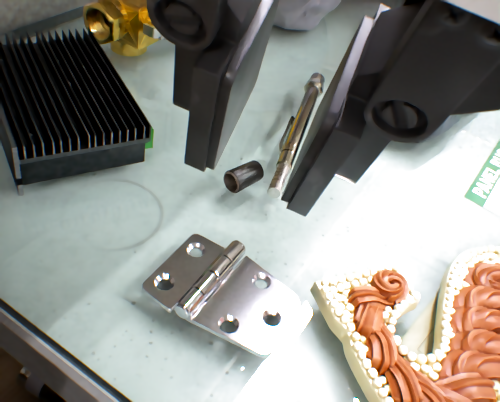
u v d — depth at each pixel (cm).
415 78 7.7
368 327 24.8
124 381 23.5
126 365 24.1
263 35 10.9
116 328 25.3
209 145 11.4
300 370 25.5
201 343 25.6
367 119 8.9
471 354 25.0
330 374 25.6
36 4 42.2
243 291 26.5
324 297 26.4
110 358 24.2
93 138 28.9
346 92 9.6
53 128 28.5
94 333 24.9
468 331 26.2
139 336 25.2
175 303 24.8
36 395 54.7
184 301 24.6
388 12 9.4
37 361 23.9
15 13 40.9
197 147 11.5
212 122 10.4
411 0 9.2
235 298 26.1
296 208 12.2
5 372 57.8
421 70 7.5
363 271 27.8
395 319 26.5
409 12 9.1
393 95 8.2
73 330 24.8
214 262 26.7
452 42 6.9
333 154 9.7
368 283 28.0
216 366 24.8
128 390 23.3
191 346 25.4
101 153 30.4
